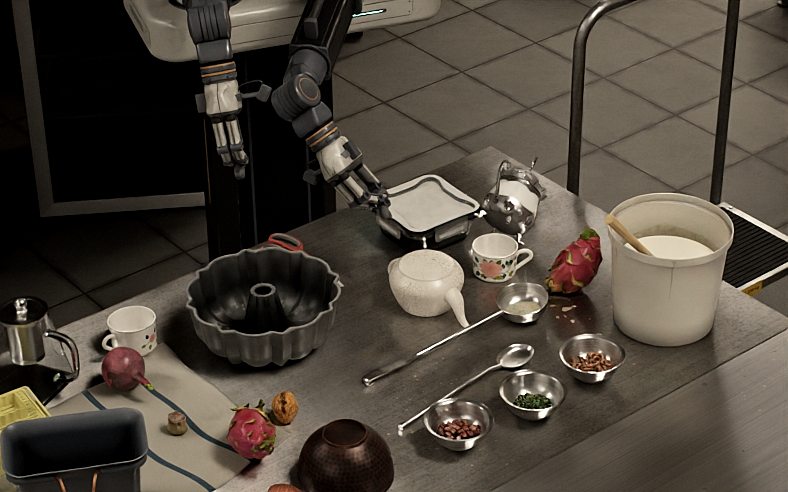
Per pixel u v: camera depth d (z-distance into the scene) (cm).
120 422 292.1
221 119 321.0
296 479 300.1
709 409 314.0
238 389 319.6
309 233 359.5
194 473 301.4
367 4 377.5
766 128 553.4
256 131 411.5
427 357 326.6
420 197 358.2
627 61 588.7
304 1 373.4
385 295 342.2
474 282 345.4
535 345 329.2
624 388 318.9
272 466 302.8
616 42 599.4
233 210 421.2
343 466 292.7
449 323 334.8
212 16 318.7
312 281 336.1
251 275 338.6
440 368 324.0
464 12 617.9
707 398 316.4
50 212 513.4
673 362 324.8
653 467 301.8
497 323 334.7
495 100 568.8
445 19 613.8
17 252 502.5
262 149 414.4
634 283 323.1
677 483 298.5
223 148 321.9
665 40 600.2
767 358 325.5
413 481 299.5
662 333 326.7
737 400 315.9
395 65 587.9
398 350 328.3
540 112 562.5
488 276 344.3
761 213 515.2
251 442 297.5
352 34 605.6
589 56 591.7
